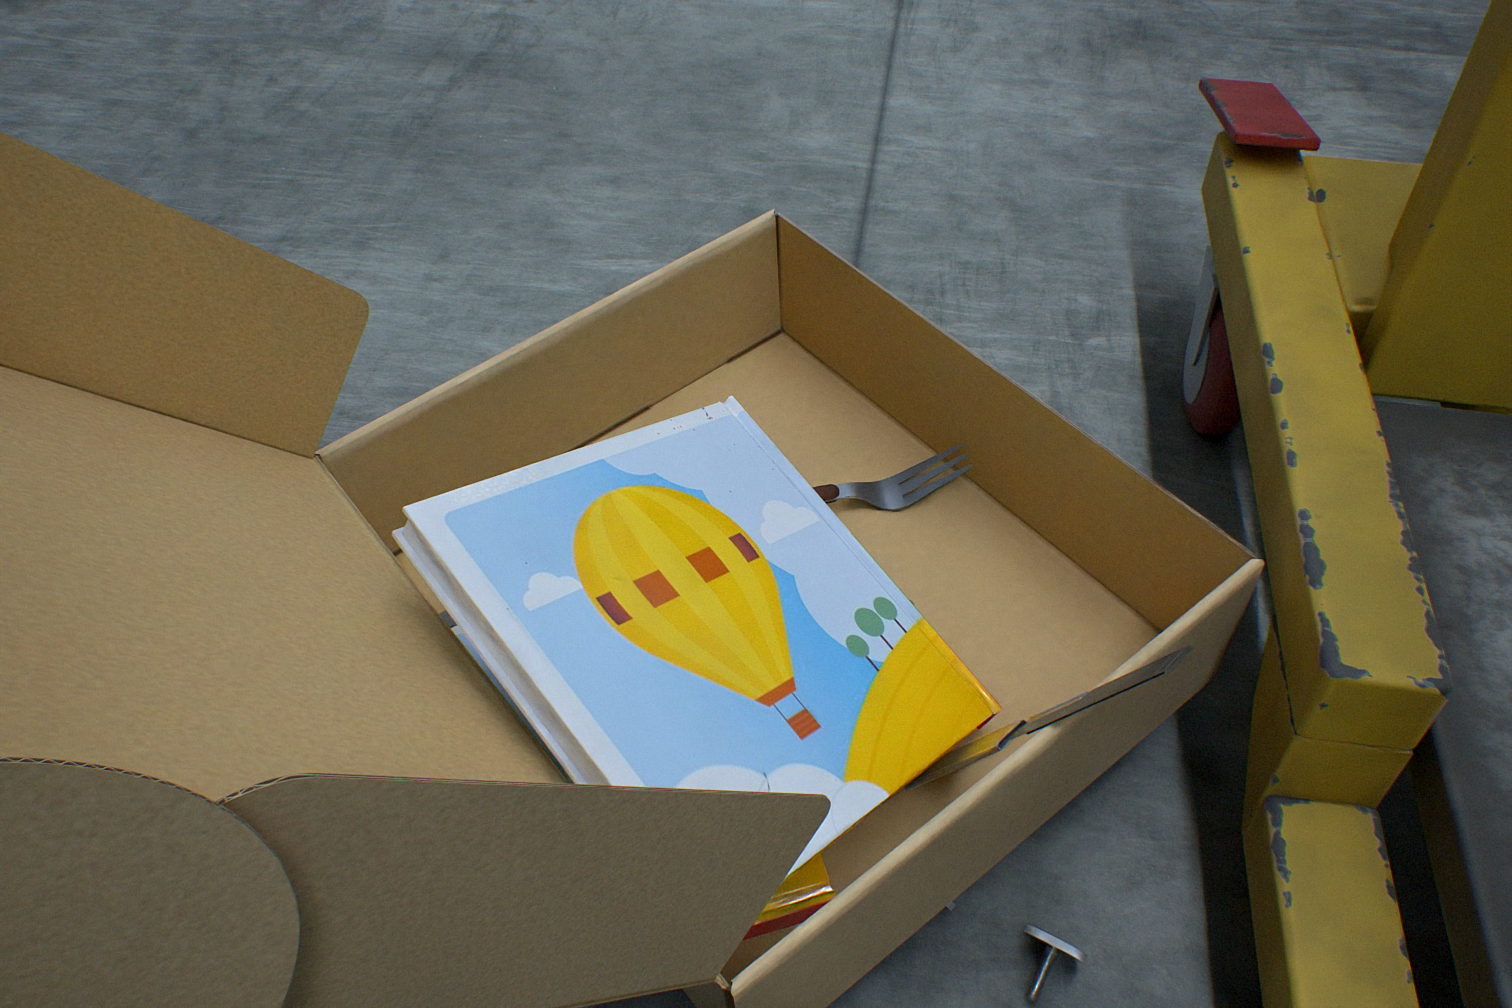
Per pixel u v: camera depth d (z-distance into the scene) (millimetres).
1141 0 1305
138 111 1143
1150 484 609
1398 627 508
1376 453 580
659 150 1092
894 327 722
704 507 612
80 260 506
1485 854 475
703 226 1010
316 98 1158
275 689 437
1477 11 1294
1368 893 518
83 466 483
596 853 337
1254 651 712
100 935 224
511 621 513
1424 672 492
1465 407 667
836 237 999
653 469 612
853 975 544
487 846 299
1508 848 477
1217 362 774
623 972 400
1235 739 671
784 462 664
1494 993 441
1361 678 491
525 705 511
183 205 1033
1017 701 641
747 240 760
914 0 1302
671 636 548
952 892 567
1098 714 546
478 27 1259
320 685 458
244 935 246
